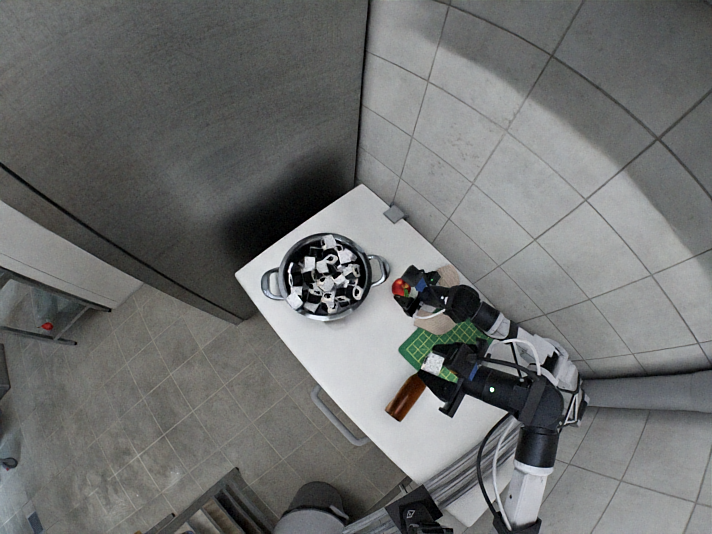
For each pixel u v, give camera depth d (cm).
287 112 61.0
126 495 101.3
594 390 61.1
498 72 40.8
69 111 24.4
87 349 135.7
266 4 34.1
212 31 32.4
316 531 78.9
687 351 34.9
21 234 68.0
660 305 38.1
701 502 17.2
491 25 34.3
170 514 99.7
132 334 144.8
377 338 73.5
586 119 33.5
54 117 23.0
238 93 47.0
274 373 145.1
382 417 64.9
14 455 89.7
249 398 138.0
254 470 121.2
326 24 45.6
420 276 62.3
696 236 26.0
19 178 23.7
